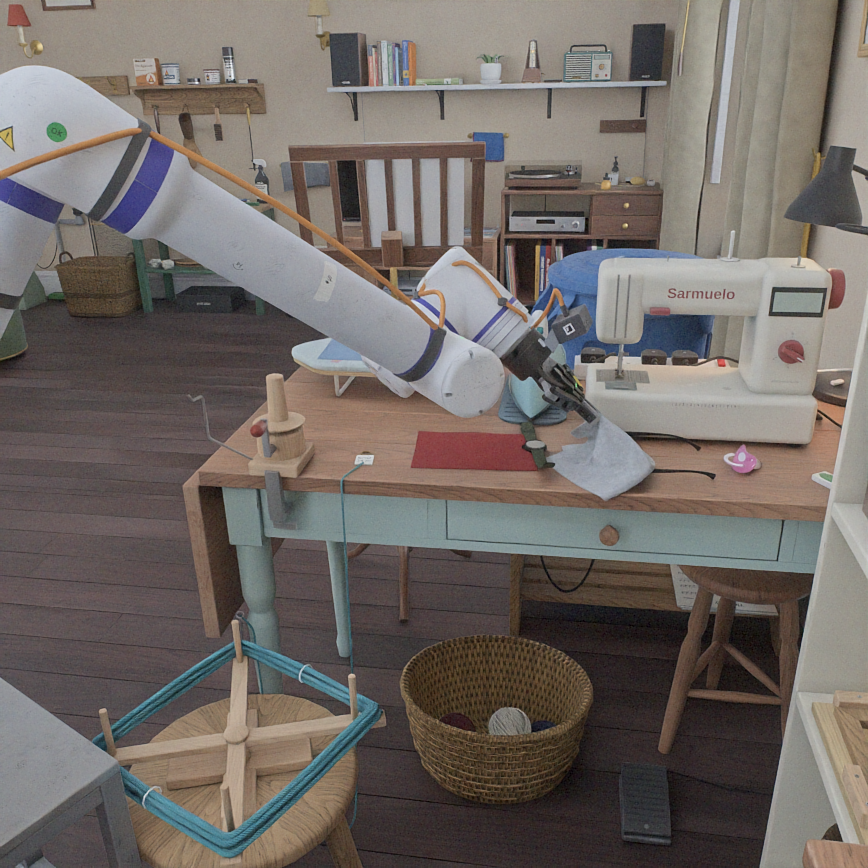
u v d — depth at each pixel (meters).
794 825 1.341
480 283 1.238
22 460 3.181
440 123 4.894
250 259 0.930
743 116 2.316
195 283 5.518
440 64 4.768
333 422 1.489
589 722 1.827
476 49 4.707
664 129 4.714
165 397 3.801
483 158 1.851
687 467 1.290
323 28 4.792
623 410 1.365
